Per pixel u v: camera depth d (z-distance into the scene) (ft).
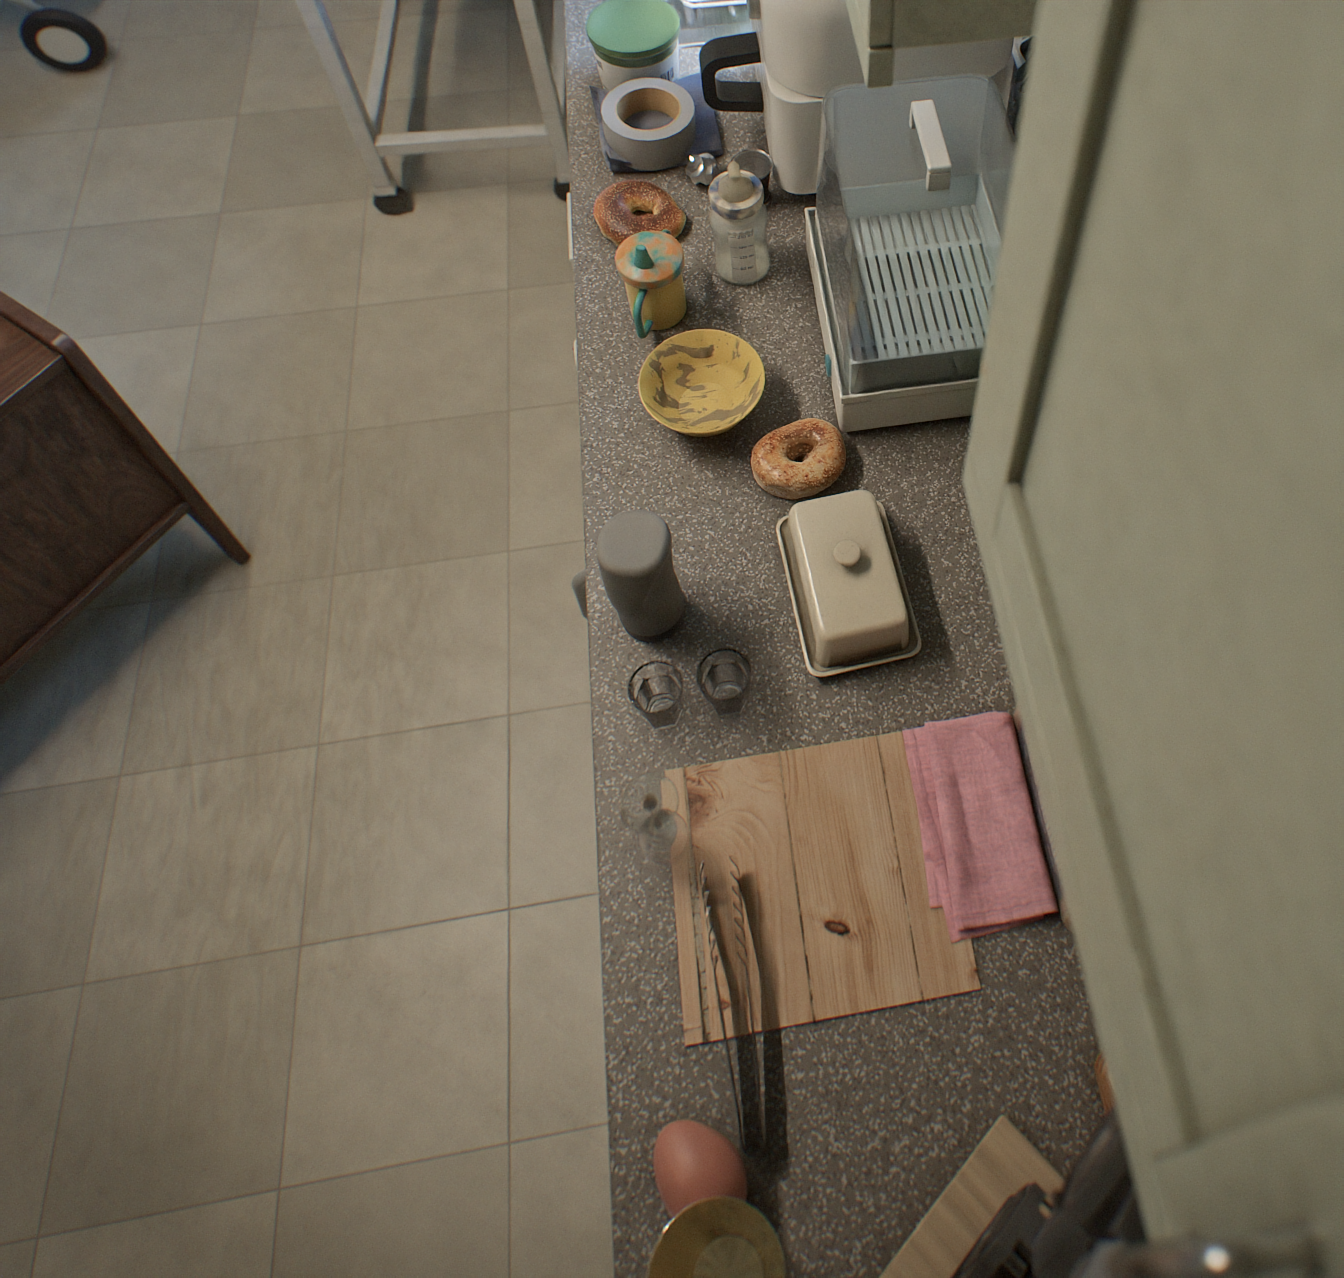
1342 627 0.945
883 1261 2.906
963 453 4.207
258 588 7.067
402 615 7.000
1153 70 1.188
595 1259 5.321
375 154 8.242
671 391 4.259
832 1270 2.893
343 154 9.068
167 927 6.025
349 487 7.465
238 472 7.501
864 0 2.805
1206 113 1.078
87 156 8.976
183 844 6.250
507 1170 5.496
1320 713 1.001
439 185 8.919
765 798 3.509
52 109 9.242
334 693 6.726
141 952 5.958
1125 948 1.586
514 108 9.403
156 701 6.670
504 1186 5.461
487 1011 5.858
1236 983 1.271
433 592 7.087
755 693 3.695
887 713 3.672
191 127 9.179
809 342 4.459
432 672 6.812
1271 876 1.144
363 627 6.951
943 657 3.779
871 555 3.745
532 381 7.955
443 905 6.122
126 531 6.324
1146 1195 1.631
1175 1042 1.505
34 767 6.447
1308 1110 1.060
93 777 6.427
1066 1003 3.236
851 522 3.808
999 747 3.565
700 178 4.836
